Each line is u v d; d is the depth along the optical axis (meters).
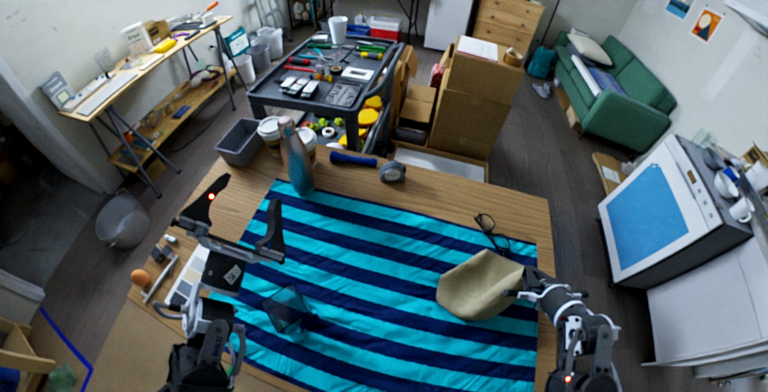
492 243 0.661
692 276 0.836
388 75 0.859
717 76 1.051
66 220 1.366
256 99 0.847
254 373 0.452
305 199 0.727
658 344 0.908
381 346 0.506
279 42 2.646
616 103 1.671
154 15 1.473
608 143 2.158
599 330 0.238
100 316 1.021
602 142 2.157
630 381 0.921
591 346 0.239
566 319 0.287
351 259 0.626
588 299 1.244
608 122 1.826
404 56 1.981
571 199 1.697
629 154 2.035
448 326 0.534
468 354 0.495
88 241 1.293
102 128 1.363
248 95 0.841
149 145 1.387
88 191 1.553
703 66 1.179
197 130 2.005
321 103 0.823
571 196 1.714
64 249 1.222
